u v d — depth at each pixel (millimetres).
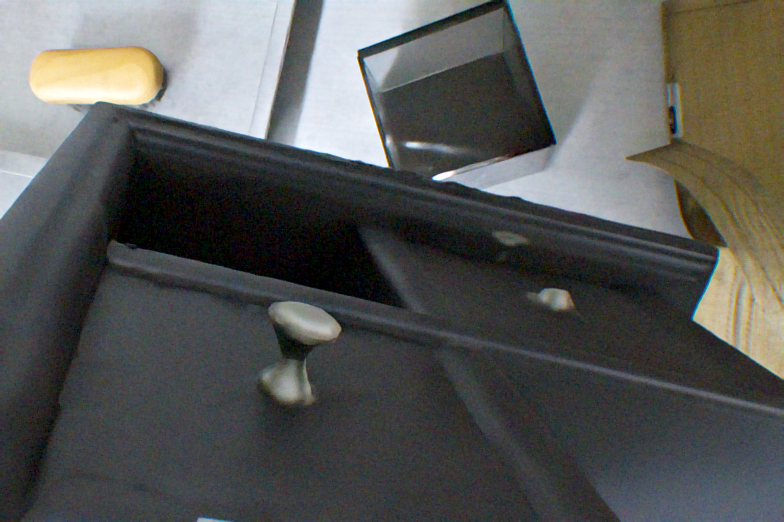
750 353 411
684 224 431
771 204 368
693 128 430
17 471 91
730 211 373
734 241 365
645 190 438
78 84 520
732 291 414
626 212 440
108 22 563
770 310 353
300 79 512
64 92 525
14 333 109
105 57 515
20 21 590
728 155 423
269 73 483
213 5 536
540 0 466
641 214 438
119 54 512
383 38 496
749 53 424
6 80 589
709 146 426
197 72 535
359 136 495
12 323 111
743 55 425
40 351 110
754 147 419
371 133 493
